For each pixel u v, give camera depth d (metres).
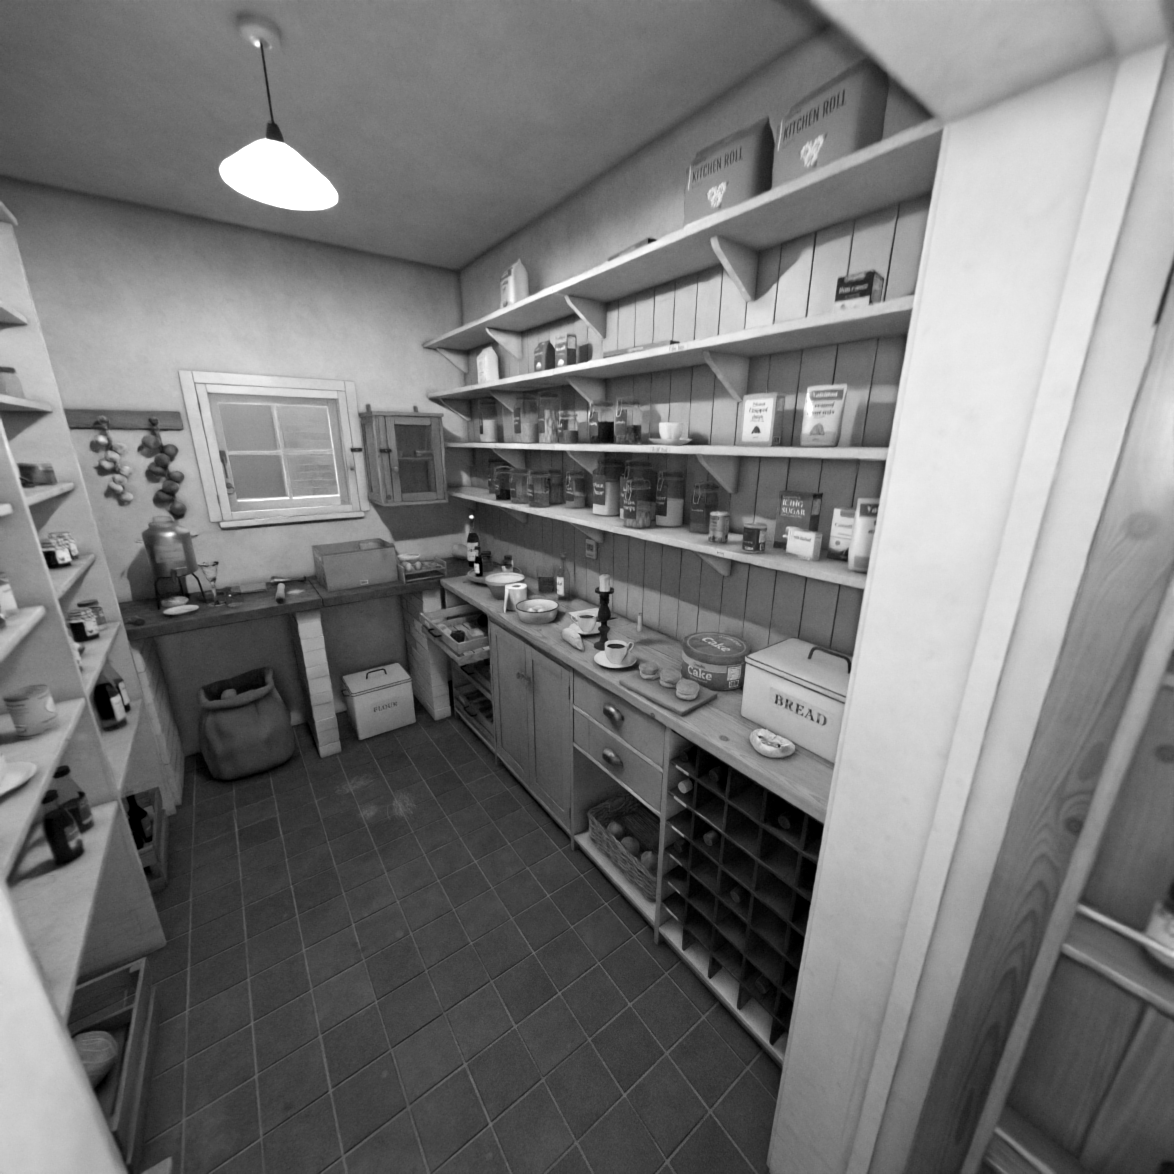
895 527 0.714
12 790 1.032
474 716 2.806
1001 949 0.654
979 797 0.686
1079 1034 0.604
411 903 1.839
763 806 1.223
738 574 1.666
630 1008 1.502
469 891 1.889
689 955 1.571
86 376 2.146
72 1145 0.259
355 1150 1.199
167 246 2.200
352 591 2.563
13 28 1.211
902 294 1.157
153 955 1.651
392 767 2.603
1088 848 0.498
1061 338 0.539
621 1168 1.171
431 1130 1.235
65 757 1.415
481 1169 1.169
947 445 0.648
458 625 2.864
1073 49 0.479
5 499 1.234
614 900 1.853
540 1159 1.186
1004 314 0.582
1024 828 0.611
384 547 2.678
